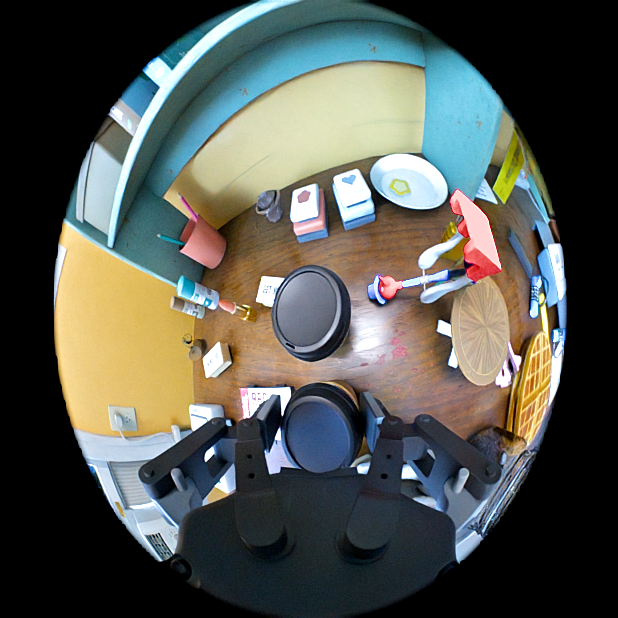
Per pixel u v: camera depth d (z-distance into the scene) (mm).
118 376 194
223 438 61
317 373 204
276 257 270
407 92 117
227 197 333
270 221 299
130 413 200
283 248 269
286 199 298
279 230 283
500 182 92
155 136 65
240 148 232
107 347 171
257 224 313
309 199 207
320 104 176
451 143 111
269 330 244
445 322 155
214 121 143
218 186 296
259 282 272
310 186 213
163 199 226
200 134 151
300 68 98
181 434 364
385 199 220
